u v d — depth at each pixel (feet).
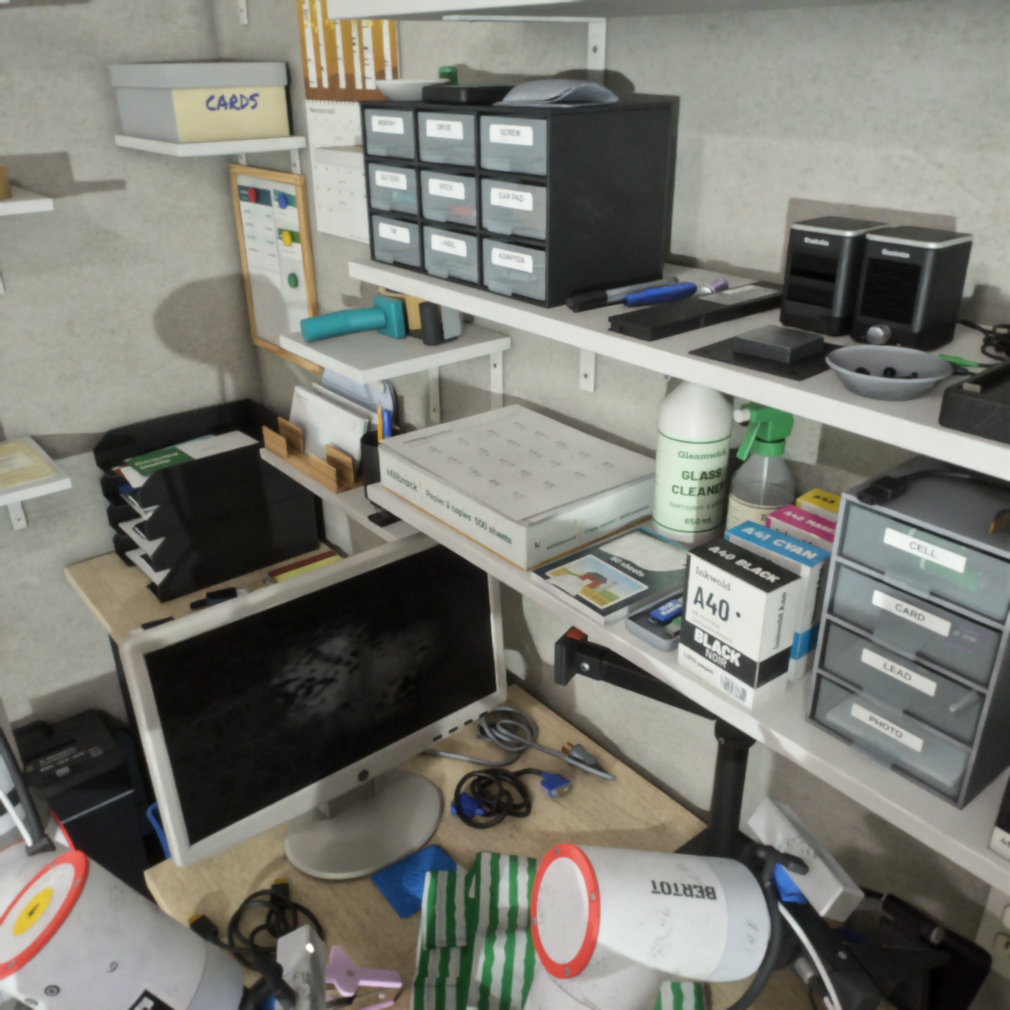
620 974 1.869
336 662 3.636
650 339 2.414
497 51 3.728
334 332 4.090
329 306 5.441
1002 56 2.319
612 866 1.910
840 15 2.607
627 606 2.903
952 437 1.813
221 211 5.974
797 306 2.484
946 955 2.286
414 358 3.888
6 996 1.975
